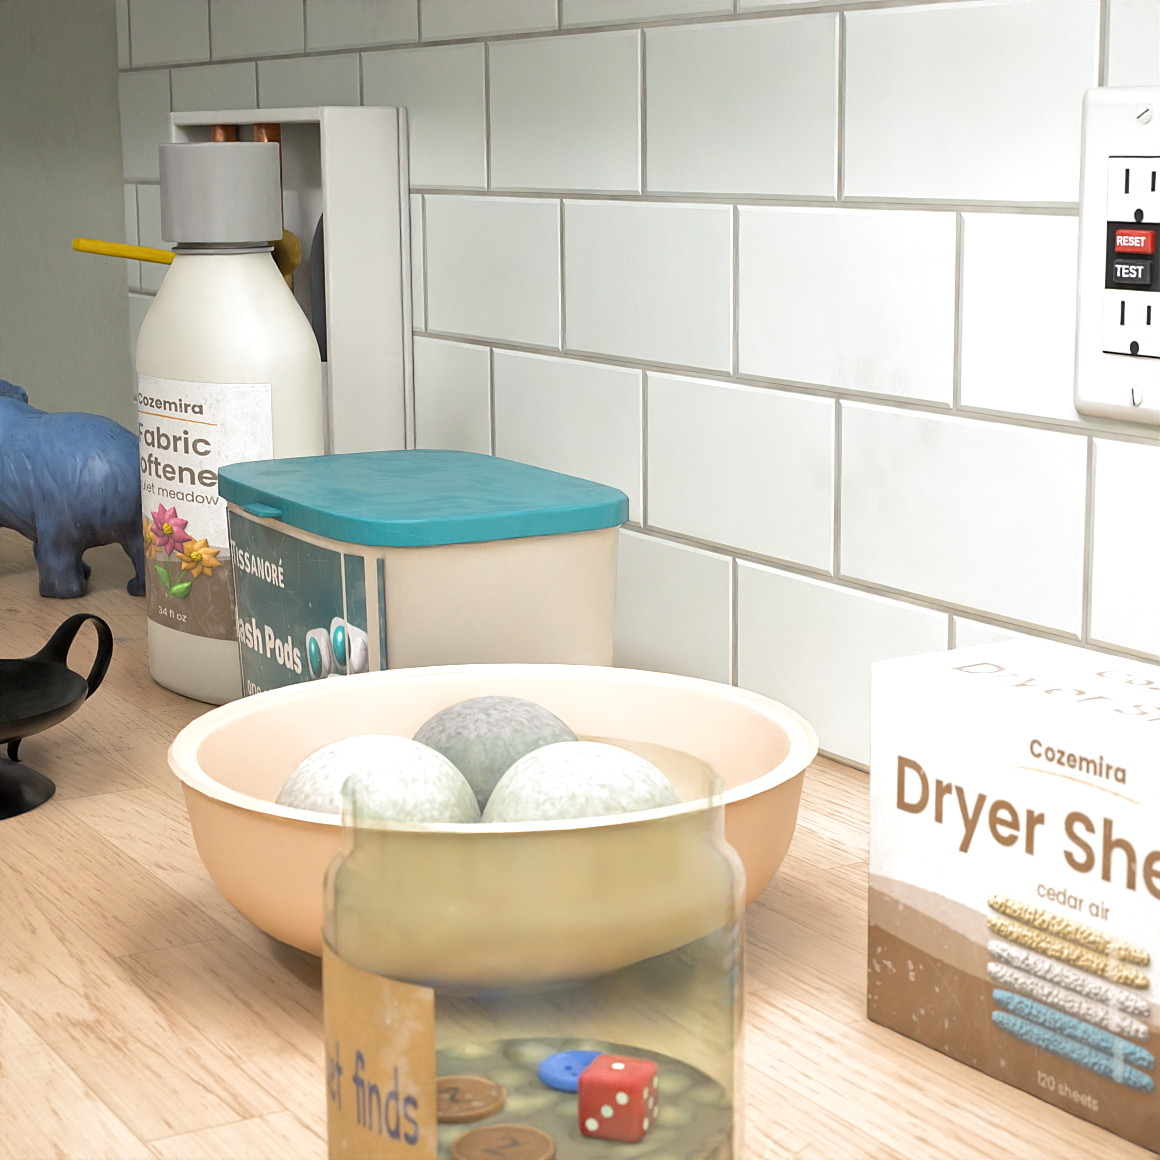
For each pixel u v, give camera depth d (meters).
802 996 0.733
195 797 0.726
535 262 1.189
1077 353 0.842
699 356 1.067
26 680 1.010
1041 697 0.648
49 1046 0.698
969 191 0.893
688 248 1.065
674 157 1.068
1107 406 0.832
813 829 0.909
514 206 1.202
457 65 1.240
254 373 1.076
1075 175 0.841
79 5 1.772
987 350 0.893
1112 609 0.848
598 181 1.128
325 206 1.281
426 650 0.882
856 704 0.989
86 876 0.860
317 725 0.838
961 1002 0.675
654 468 1.110
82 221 1.817
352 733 0.847
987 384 0.895
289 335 1.085
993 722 0.651
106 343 1.797
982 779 0.657
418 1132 0.526
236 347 1.077
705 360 1.063
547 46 1.157
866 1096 0.656
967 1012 0.674
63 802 0.957
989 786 0.655
